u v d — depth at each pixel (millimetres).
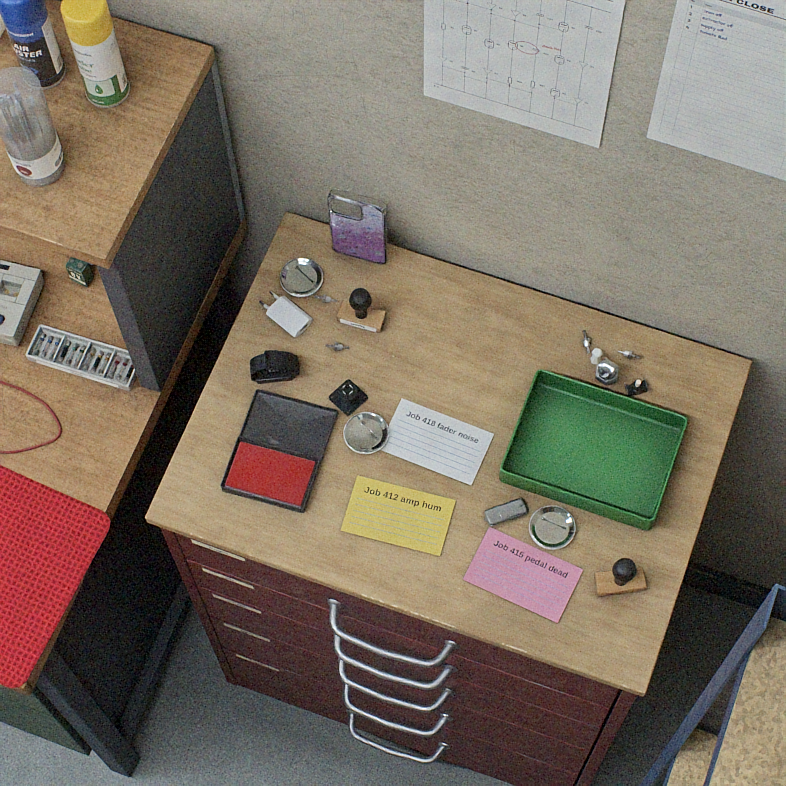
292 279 2217
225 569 2210
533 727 2382
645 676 1995
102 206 1869
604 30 1691
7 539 2130
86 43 1806
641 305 2185
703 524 2775
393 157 2078
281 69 1988
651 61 1714
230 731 2930
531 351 2173
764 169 1805
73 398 2211
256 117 2111
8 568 2114
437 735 2662
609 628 2020
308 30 1893
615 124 1840
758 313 2093
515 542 2064
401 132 2018
